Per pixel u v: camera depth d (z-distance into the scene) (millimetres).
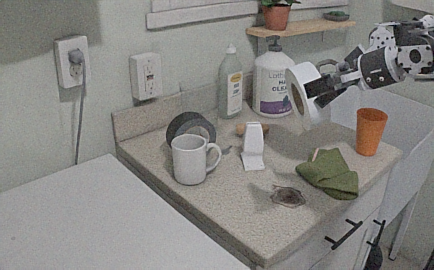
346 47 1726
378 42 693
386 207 1136
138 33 995
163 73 1098
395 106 1561
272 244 683
